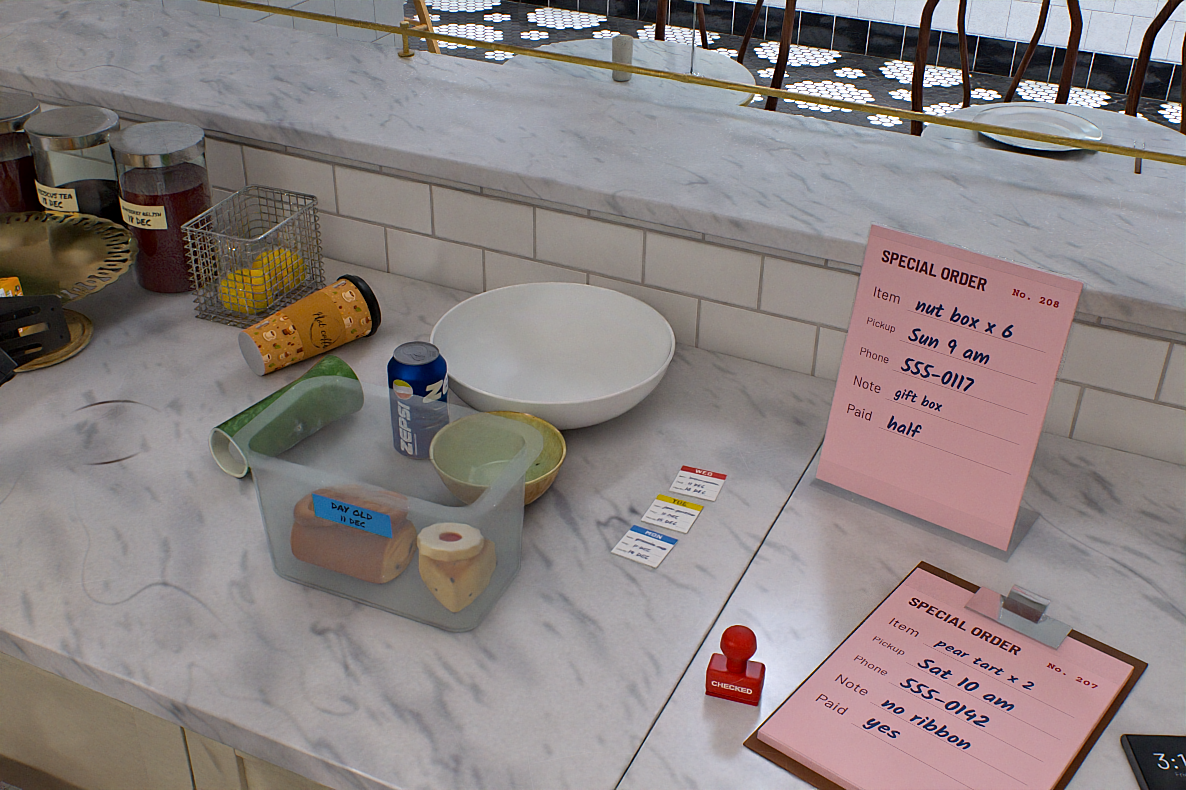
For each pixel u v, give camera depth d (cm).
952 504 133.4
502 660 118.3
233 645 119.3
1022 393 126.6
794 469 144.3
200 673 116.3
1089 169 168.7
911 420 133.7
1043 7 322.3
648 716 112.8
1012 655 118.2
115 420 150.2
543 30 591.5
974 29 544.8
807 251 152.3
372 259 183.3
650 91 191.0
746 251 157.5
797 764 108.2
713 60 319.1
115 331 167.5
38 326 163.8
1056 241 150.2
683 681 116.5
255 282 167.7
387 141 172.7
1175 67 518.2
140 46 204.6
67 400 153.6
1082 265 145.1
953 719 111.5
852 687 114.5
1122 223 154.7
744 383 159.4
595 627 122.2
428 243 177.7
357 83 191.8
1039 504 139.6
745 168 167.0
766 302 159.6
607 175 164.3
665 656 119.1
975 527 132.6
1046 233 152.0
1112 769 108.7
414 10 614.6
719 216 155.1
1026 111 287.1
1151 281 142.0
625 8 606.1
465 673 116.8
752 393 157.5
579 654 119.1
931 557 131.8
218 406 153.1
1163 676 118.1
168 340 165.8
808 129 179.1
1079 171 168.1
